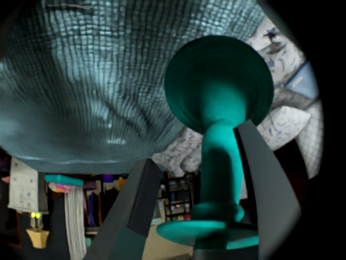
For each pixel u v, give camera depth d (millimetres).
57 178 1724
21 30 228
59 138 727
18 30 224
